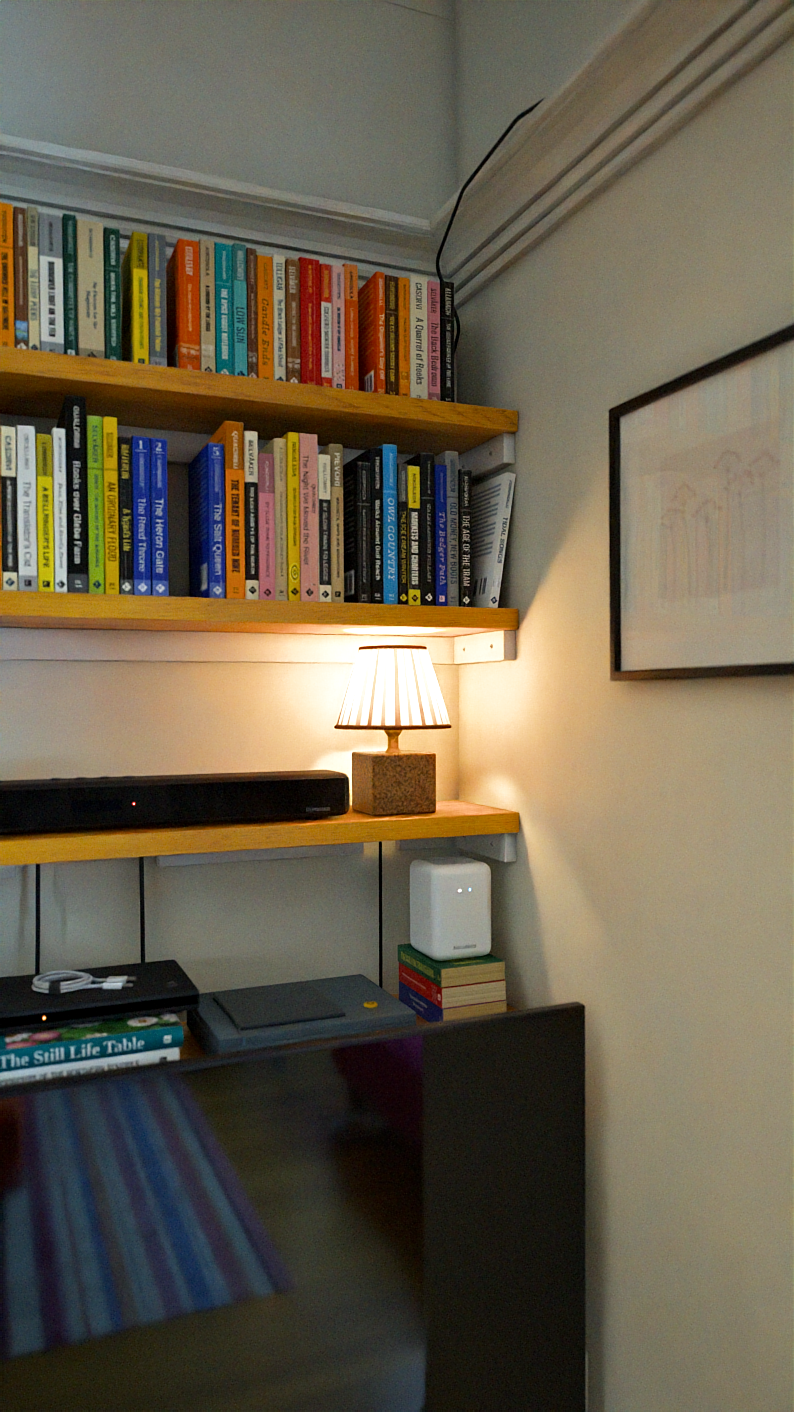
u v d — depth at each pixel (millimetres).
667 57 1056
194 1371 1015
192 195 1370
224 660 1448
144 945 1404
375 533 1353
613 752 1228
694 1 989
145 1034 1144
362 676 1408
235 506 1275
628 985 1206
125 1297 987
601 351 1239
